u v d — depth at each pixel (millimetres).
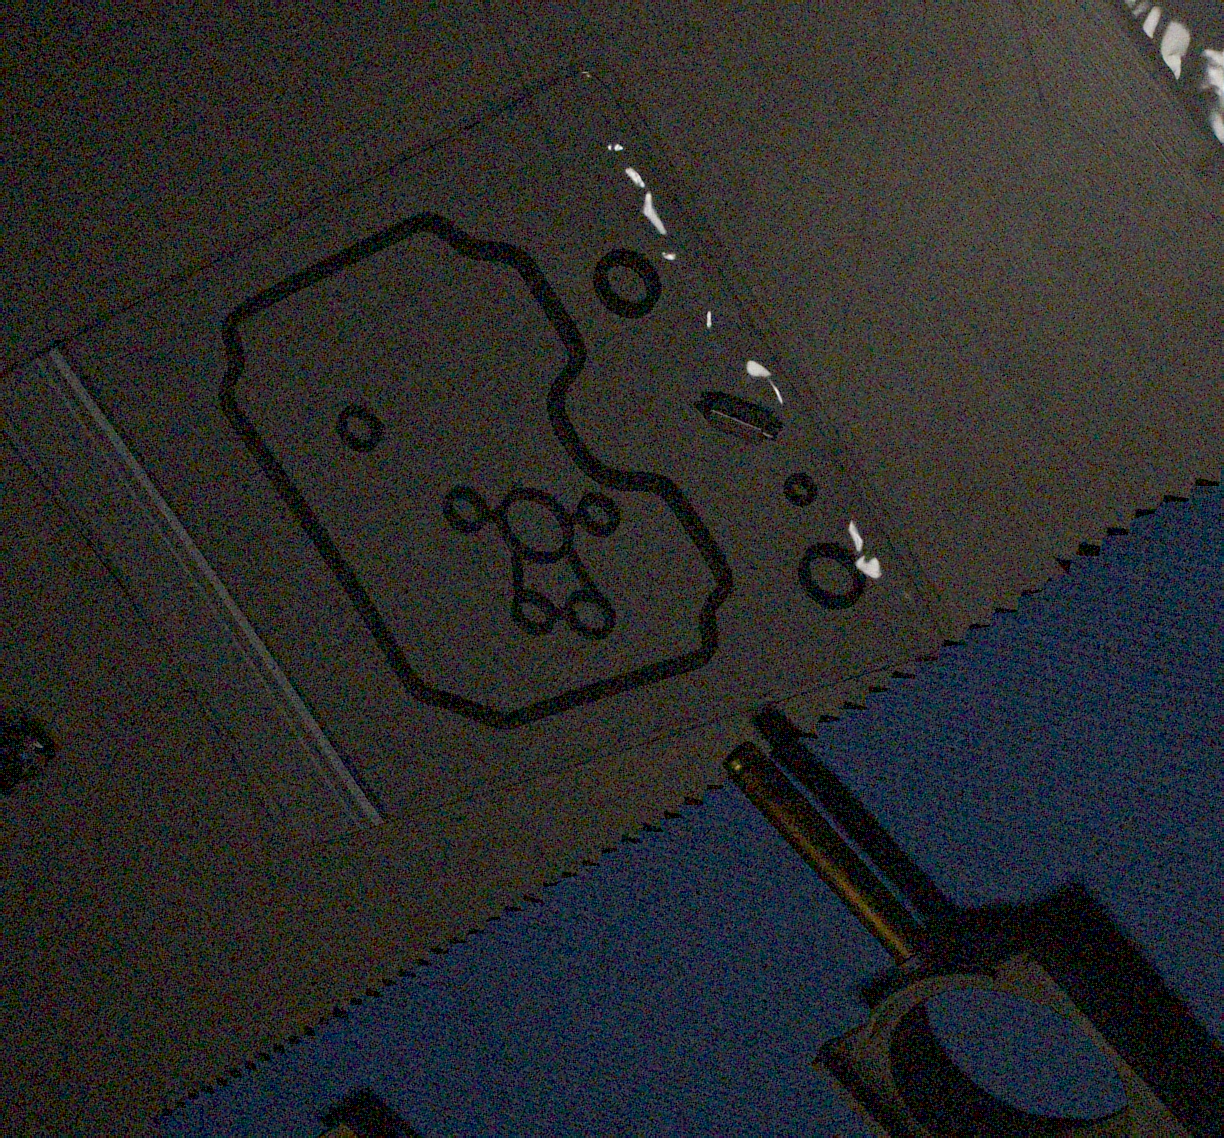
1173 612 351
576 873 427
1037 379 342
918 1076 405
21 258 409
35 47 386
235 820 456
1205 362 330
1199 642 352
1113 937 385
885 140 334
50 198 400
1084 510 350
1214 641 351
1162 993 386
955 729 377
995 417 348
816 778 393
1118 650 356
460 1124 472
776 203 346
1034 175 327
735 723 395
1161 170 319
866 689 381
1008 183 329
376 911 453
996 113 325
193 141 382
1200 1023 386
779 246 349
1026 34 318
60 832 480
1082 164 324
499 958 444
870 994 412
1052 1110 408
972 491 356
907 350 349
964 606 366
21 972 508
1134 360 335
